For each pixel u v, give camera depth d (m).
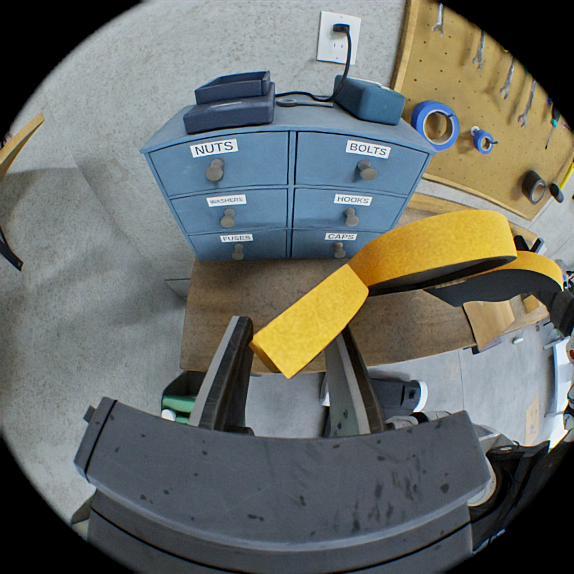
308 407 1.063
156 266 0.822
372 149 0.221
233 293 0.420
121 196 0.455
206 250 0.412
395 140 0.200
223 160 0.234
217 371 0.062
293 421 1.027
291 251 0.435
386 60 0.191
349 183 0.277
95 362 0.428
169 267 0.839
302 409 1.058
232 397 0.058
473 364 1.132
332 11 0.103
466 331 0.390
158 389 0.775
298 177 0.269
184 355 0.363
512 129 0.187
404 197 0.296
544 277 0.062
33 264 0.212
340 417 0.062
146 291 0.772
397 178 0.260
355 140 0.211
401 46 0.143
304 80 0.260
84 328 0.402
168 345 0.935
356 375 0.063
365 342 0.383
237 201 0.303
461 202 0.513
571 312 0.119
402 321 0.402
